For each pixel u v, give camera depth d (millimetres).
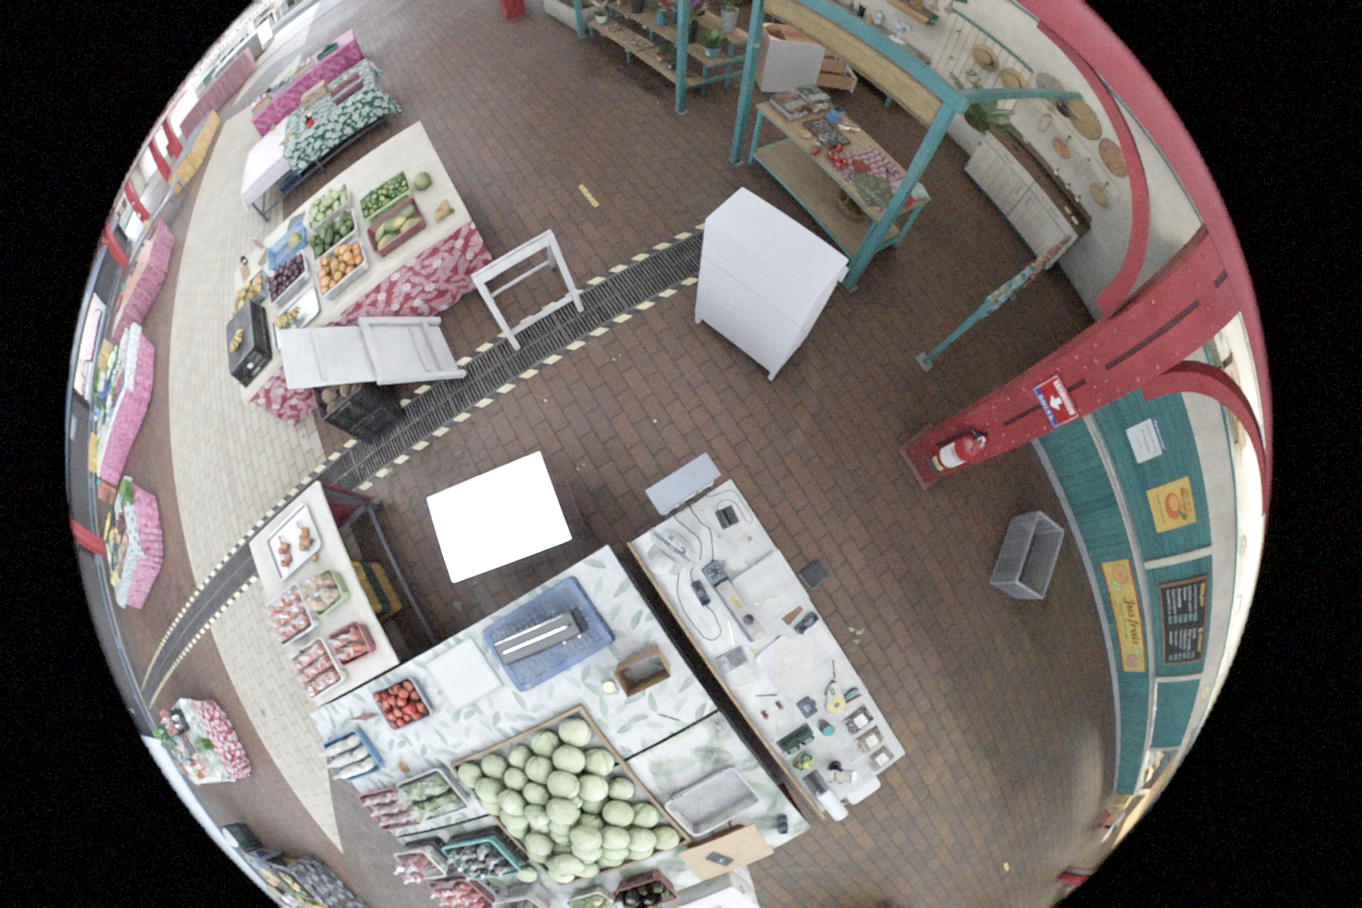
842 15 1913
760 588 2514
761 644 2517
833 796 2049
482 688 2392
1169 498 2051
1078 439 3038
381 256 2992
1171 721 1518
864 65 2156
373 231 3011
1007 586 3258
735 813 2171
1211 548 1429
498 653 2181
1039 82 2601
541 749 2228
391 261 3007
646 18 4250
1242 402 545
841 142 3373
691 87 4242
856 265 3629
